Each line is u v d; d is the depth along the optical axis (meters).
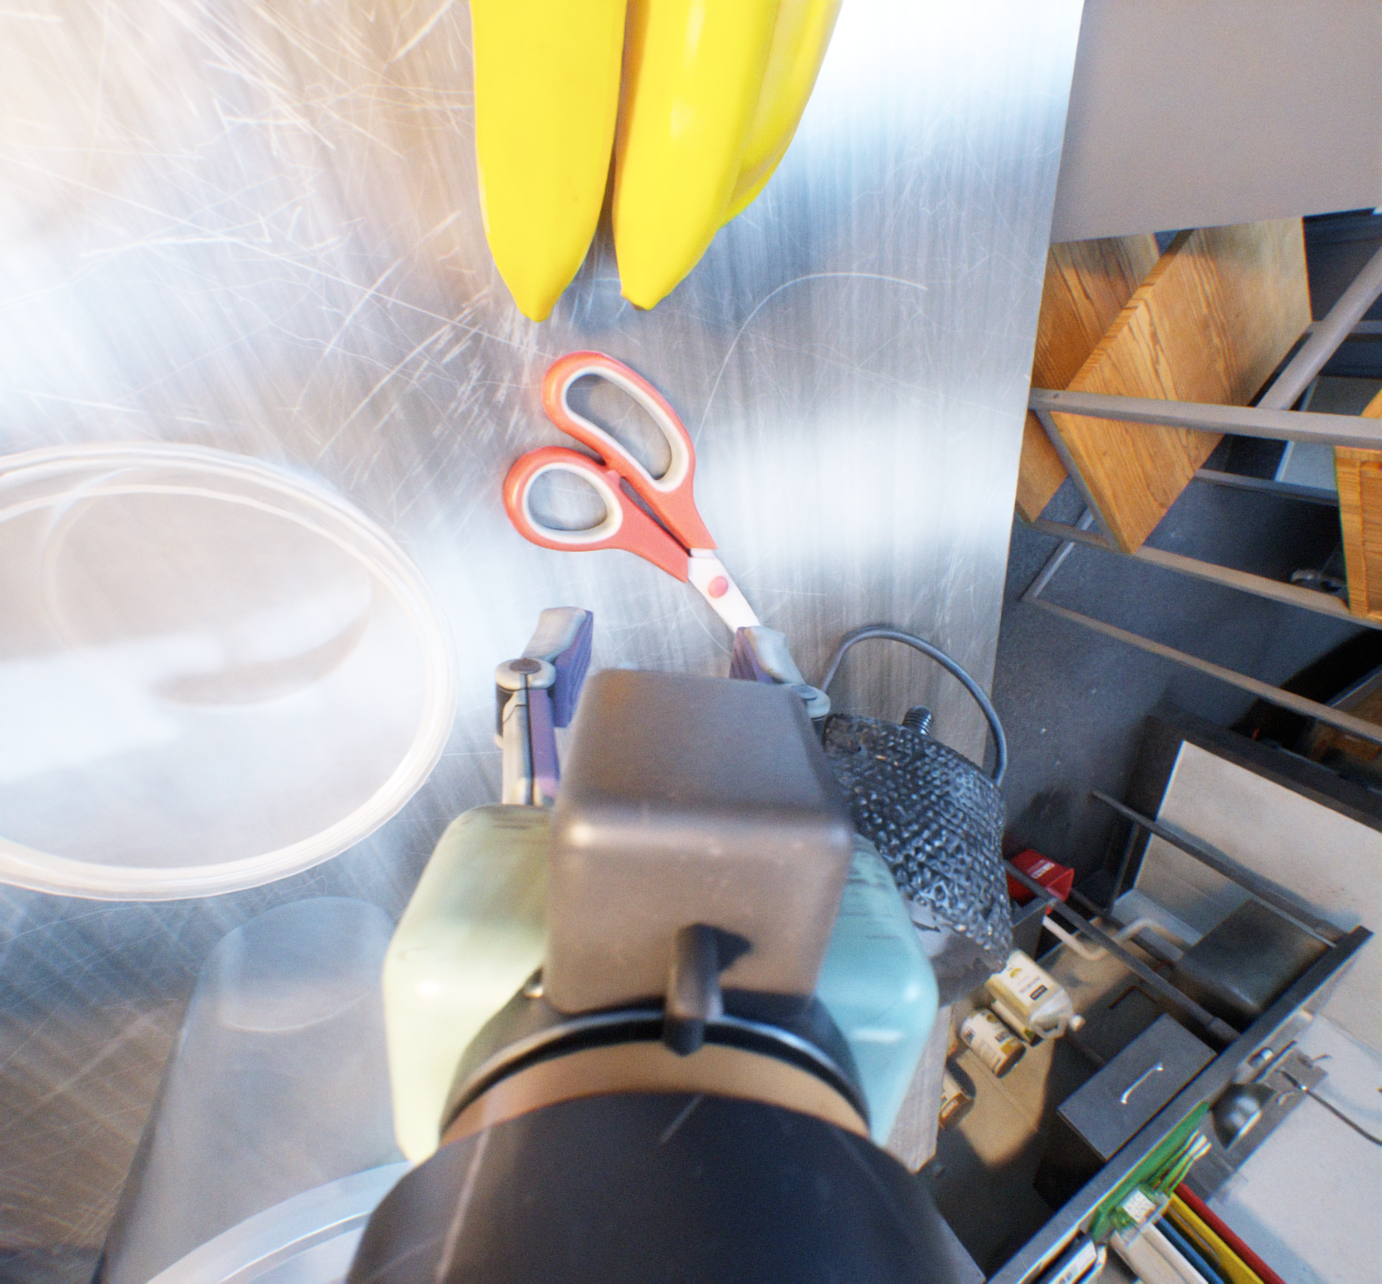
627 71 0.166
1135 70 0.593
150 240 0.178
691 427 0.276
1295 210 0.671
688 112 0.159
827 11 0.174
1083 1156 1.845
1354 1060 2.509
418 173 0.198
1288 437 0.748
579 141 0.158
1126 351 0.982
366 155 0.191
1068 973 2.918
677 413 0.270
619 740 0.053
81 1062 0.265
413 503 0.236
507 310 0.225
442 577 0.252
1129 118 0.644
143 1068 0.279
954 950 0.276
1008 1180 2.353
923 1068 0.753
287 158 0.184
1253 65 0.548
